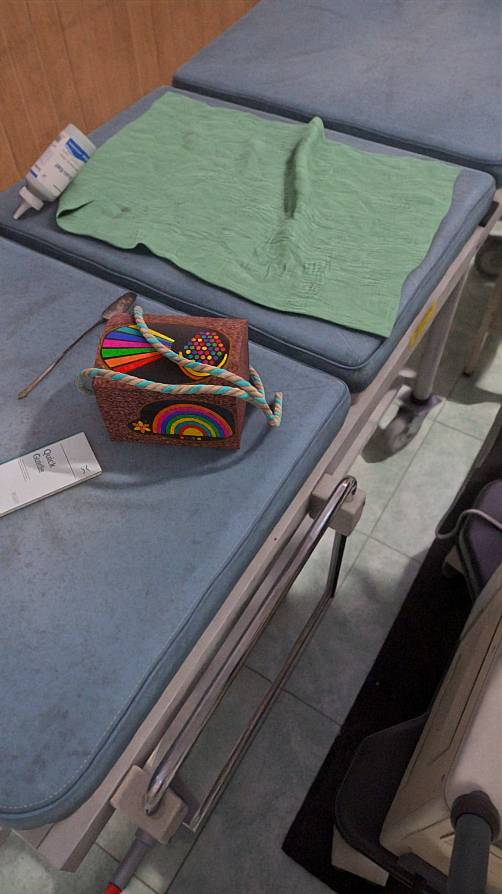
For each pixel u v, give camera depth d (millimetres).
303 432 732
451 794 523
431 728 862
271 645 1297
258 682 1253
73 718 549
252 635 623
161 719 639
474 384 1709
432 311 1006
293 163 1063
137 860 587
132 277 921
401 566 1394
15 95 1738
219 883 1057
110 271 934
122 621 601
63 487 683
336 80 1235
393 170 1051
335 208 990
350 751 1168
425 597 1344
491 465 1542
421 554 1410
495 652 616
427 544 1424
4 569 636
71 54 1841
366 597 1353
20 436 736
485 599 946
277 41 1332
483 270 1955
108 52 1956
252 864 1072
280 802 1126
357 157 1078
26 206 996
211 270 904
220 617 695
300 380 780
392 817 816
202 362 646
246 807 1123
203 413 667
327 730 1196
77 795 530
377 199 1002
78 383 674
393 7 1383
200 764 1167
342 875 1055
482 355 1773
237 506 674
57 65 1815
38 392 776
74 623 600
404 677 1245
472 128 1113
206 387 616
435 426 1626
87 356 811
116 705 557
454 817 495
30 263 936
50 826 581
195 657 669
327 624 1320
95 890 1056
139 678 572
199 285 895
